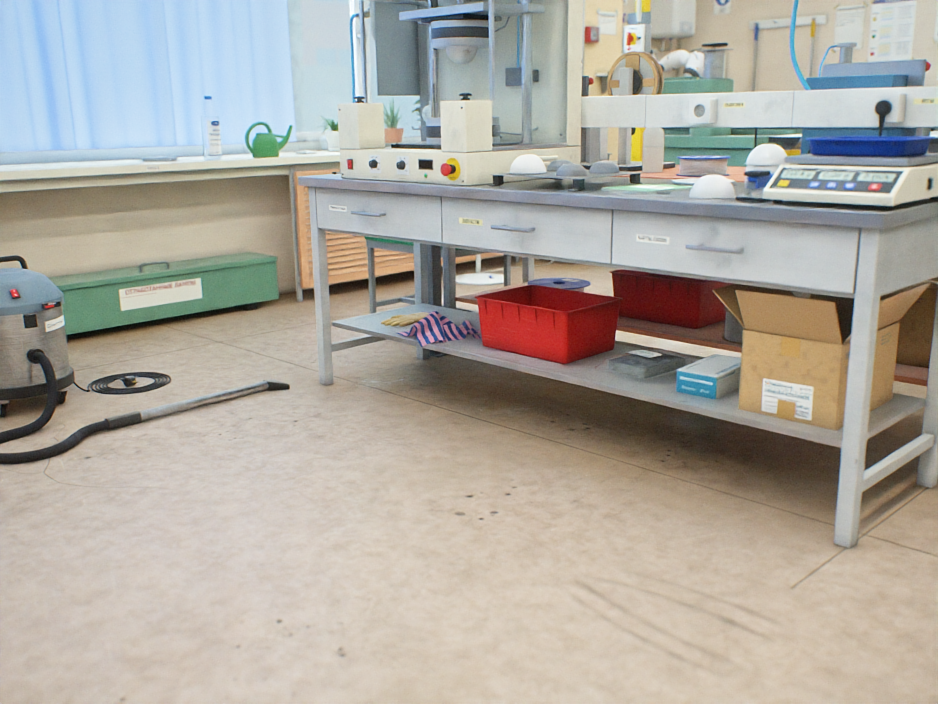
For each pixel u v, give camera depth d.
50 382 3.161
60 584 2.112
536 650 1.824
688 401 2.546
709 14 7.544
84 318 4.364
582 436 3.004
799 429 2.315
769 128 5.217
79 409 3.359
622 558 2.189
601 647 1.831
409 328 3.448
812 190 2.153
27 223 4.395
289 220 5.399
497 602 2.002
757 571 2.121
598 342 3.023
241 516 2.448
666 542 2.266
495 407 3.309
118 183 4.390
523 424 3.126
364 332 3.449
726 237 2.297
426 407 3.321
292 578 2.119
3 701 1.697
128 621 1.953
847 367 2.282
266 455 2.880
